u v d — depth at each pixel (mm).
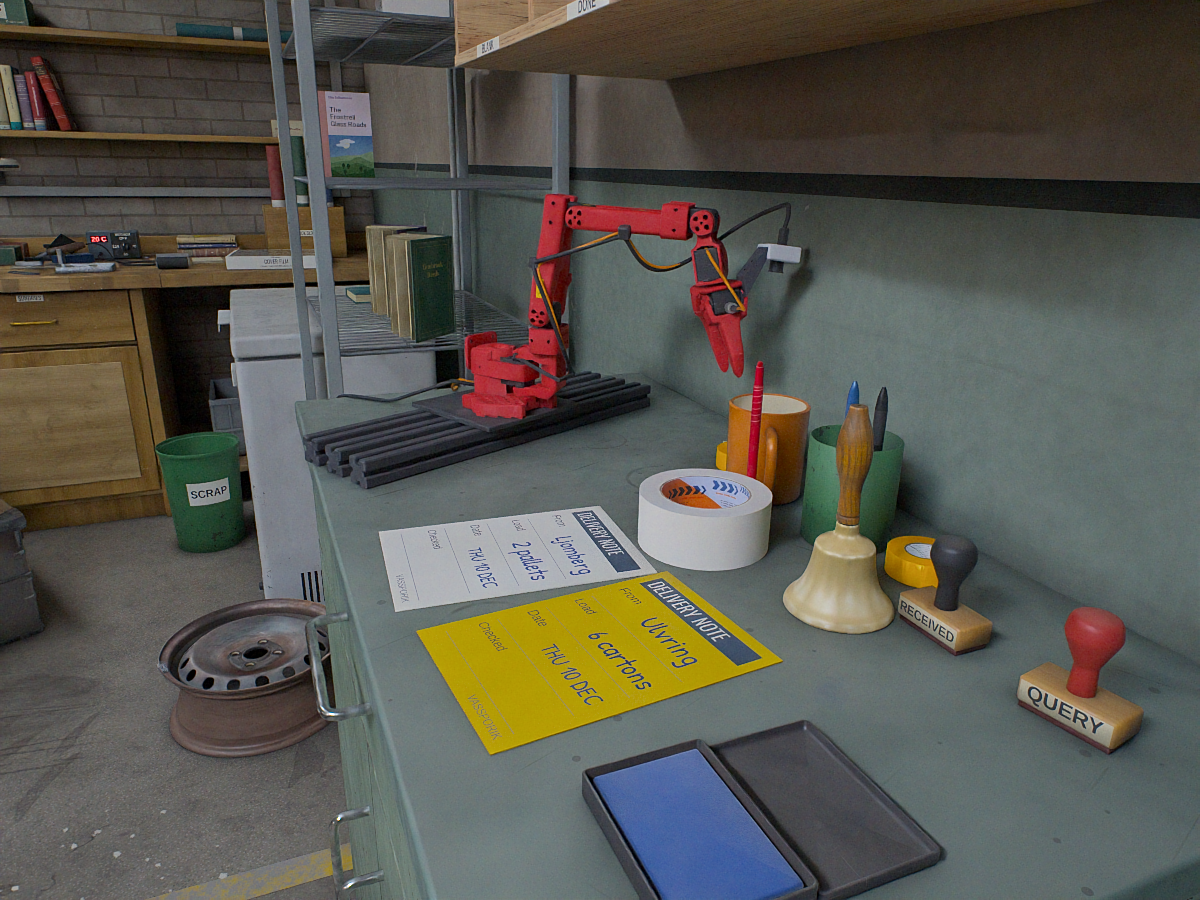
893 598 654
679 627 605
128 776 1822
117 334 2890
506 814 430
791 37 766
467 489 857
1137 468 601
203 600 2552
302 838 1664
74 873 1573
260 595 2588
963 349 736
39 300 2770
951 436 760
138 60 3256
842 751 481
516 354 979
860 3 604
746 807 423
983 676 555
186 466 2736
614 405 1115
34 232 3294
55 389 2865
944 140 729
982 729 502
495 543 733
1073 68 612
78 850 1625
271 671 1918
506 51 897
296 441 2250
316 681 716
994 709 521
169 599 2555
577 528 766
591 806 428
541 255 913
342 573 680
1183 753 484
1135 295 588
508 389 1032
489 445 960
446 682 538
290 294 2799
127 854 1618
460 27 1032
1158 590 597
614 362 1451
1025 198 661
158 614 2470
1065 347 644
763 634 600
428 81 2498
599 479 890
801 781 452
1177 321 564
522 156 1779
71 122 3141
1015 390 691
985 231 700
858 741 489
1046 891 389
